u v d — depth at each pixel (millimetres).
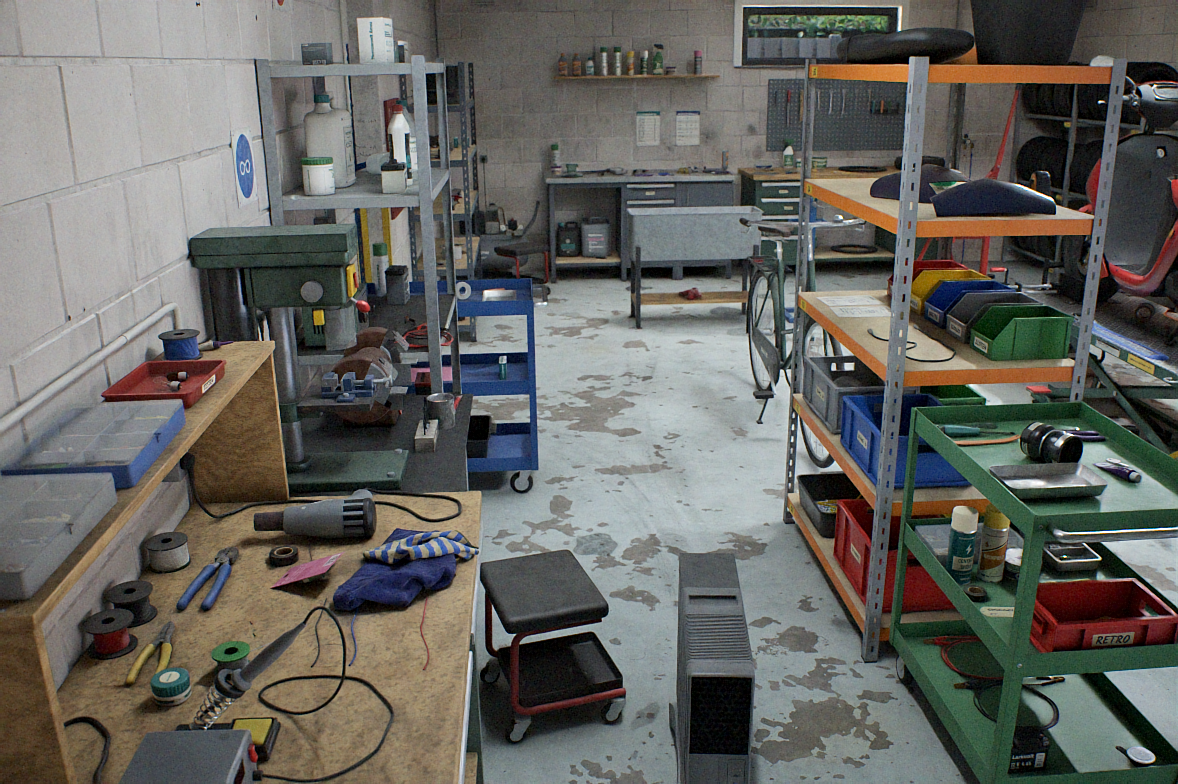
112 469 1372
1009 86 8894
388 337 3328
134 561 1887
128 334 1854
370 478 2427
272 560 1928
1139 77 7167
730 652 2298
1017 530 2909
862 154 9008
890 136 8949
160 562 1905
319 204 2991
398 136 3195
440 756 1391
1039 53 2712
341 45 4257
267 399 2151
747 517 4136
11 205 1470
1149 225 4845
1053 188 8497
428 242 3043
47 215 1574
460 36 8498
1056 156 8343
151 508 1989
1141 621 2218
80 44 1703
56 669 1553
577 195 8974
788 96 8757
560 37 8549
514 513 4205
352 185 3307
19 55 1496
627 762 2686
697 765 2301
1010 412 2792
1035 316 3029
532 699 2769
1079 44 8684
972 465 2405
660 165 8935
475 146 7575
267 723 1424
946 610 3172
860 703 2916
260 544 2023
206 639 1683
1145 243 4859
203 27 2387
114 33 1850
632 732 2809
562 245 8737
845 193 3257
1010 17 2705
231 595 1826
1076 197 8192
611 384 5877
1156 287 4442
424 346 3198
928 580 3139
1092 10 8451
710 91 8759
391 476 2432
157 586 1859
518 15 8467
